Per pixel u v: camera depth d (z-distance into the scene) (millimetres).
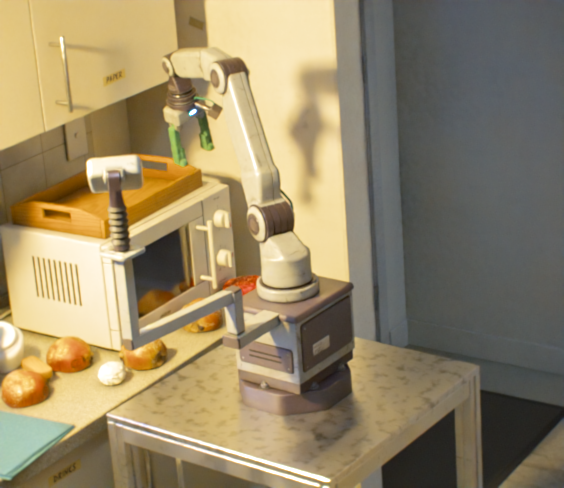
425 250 5447
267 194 3092
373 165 5221
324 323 3084
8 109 3300
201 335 3576
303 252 3068
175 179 3766
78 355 3428
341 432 3014
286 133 3849
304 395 3085
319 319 3067
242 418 3098
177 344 3539
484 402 5129
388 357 3313
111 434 3168
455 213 5328
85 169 4003
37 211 3527
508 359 5388
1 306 3803
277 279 3068
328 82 3729
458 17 5075
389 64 5237
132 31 3604
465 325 5457
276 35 3769
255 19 3788
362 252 3921
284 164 3884
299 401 3088
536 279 5234
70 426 3183
